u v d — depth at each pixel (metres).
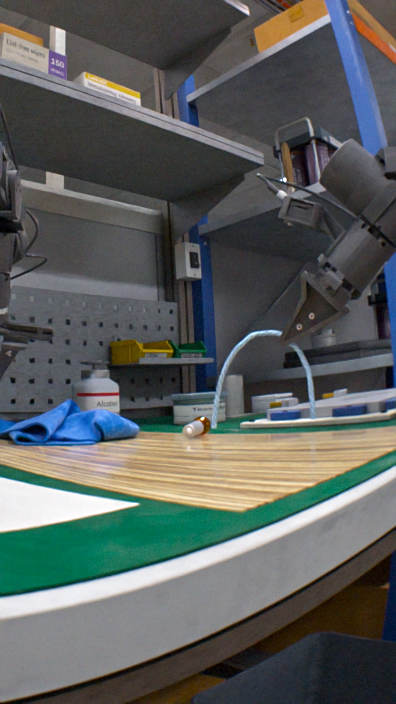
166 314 1.176
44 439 0.521
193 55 1.308
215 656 0.164
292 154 1.289
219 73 3.811
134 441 0.551
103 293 1.154
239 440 0.488
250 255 1.481
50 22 1.203
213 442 0.492
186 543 0.163
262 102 1.422
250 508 0.205
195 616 0.134
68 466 0.369
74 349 1.017
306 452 0.349
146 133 0.936
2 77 0.763
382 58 1.193
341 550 0.184
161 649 0.123
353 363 0.893
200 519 0.197
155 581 0.132
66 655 0.108
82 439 0.540
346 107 1.433
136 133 0.936
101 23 1.210
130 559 0.149
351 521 0.193
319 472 0.263
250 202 6.440
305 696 0.542
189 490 0.260
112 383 0.820
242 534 0.170
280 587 0.158
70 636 0.111
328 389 1.542
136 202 6.379
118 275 1.191
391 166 0.499
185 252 1.204
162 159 1.039
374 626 0.714
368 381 1.705
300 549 0.169
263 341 1.414
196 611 0.135
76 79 0.904
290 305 1.531
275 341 1.444
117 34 1.250
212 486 0.265
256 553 0.156
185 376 1.145
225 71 3.791
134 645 0.119
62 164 1.056
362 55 1.026
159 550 0.157
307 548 0.172
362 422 0.492
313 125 1.542
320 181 0.553
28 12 1.167
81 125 0.907
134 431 0.585
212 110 1.469
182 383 1.136
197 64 1.290
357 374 1.669
